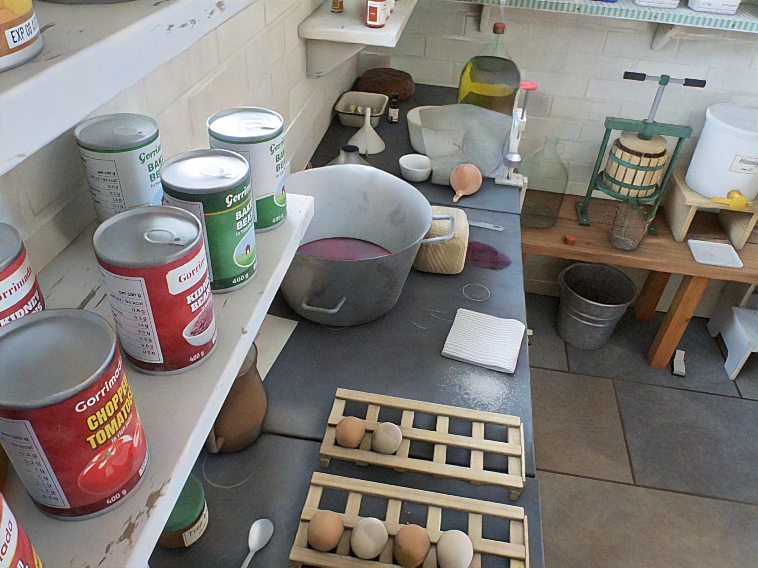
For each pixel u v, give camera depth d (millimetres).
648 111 2029
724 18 1593
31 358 322
